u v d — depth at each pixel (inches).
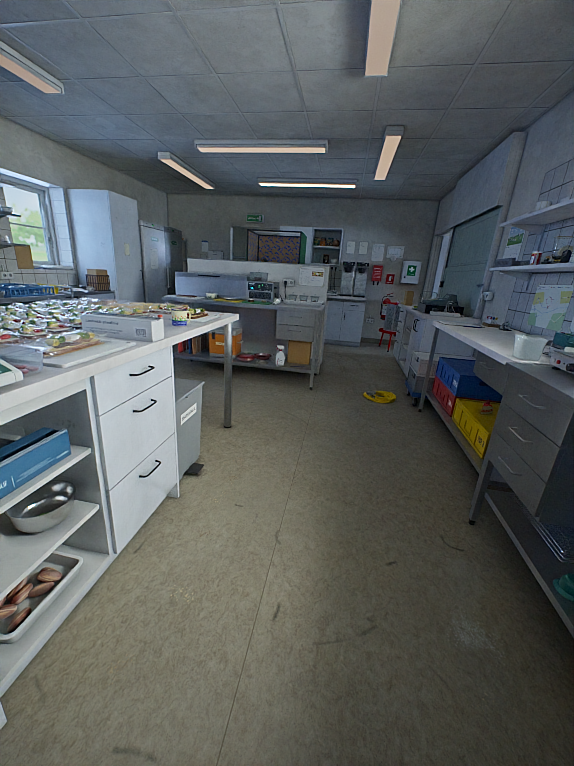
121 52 87.31
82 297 181.43
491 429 78.39
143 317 56.24
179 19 74.17
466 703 39.46
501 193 119.70
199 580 52.86
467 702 39.57
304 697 39.06
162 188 237.98
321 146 135.34
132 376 50.31
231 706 37.84
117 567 54.22
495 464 60.89
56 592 43.69
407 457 93.74
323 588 52.84
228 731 35.78
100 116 126.55
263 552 58.91
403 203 224.76
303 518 67.74
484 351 73.73
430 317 135.90
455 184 184.12
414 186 192.53
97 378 42.95
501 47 76.70
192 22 75.02
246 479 79.24
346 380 160.28
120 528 51.80
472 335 88.74
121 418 48.85
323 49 81.21
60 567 48.27
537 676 42.68
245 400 127.57
